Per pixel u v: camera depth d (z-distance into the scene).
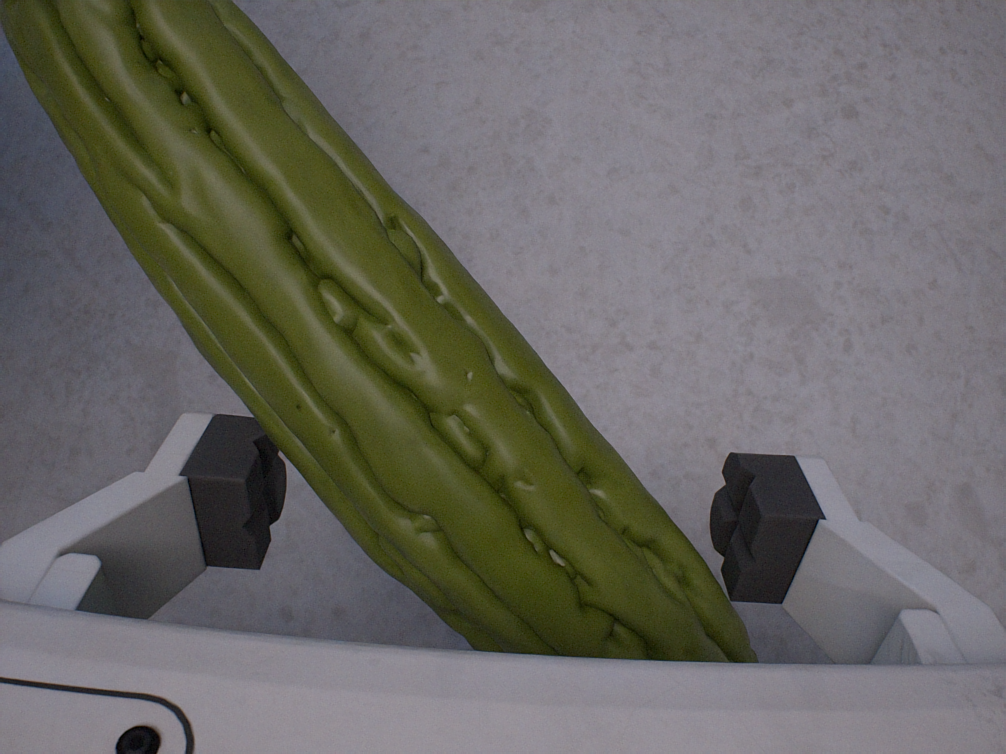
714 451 0.203
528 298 0.217
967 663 0.068
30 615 0.064
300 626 0.197
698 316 0.213
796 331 0.210
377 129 0.233
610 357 0.211
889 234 0.216
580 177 0.225
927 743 0.058
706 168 0.224
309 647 0.065
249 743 0.056
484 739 0.058
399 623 0.196
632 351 0.211
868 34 0.234
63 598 0.075
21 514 0.208
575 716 0.060
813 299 0.212
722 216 0.220
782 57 0.233
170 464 0.098
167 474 0.096
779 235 0.218
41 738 0.053
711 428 0.205
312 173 0.089
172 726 0.056
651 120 0.229
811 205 0.220
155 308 0.222
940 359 0.206
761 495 0.101
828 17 0.237
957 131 0.224
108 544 0.087
